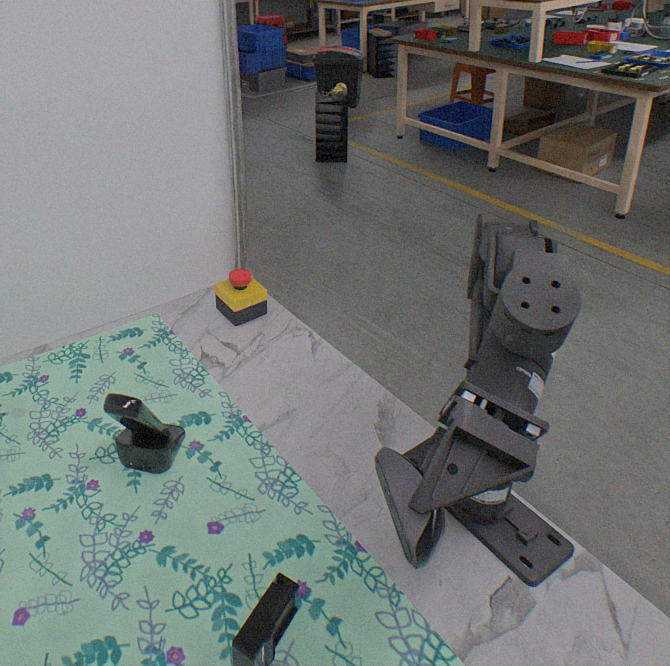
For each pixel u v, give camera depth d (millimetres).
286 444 738
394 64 6305
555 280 423
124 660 504
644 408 1666
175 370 905
